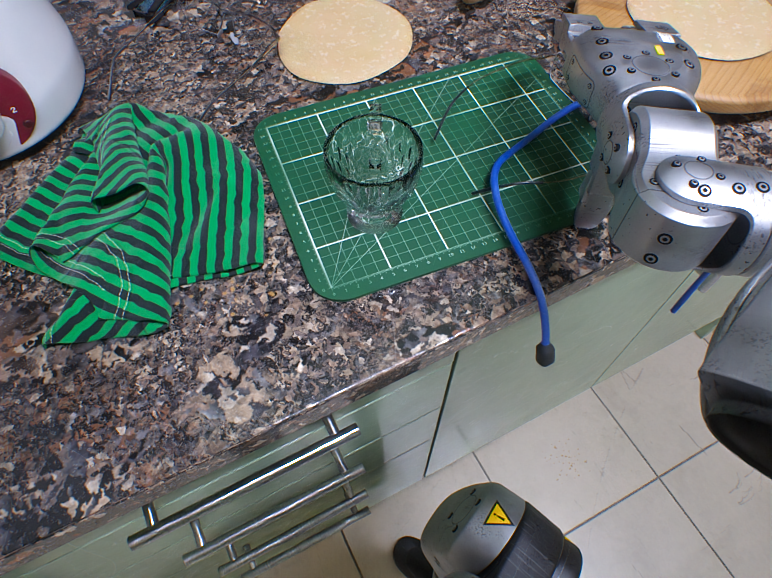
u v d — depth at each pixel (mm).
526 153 506
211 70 575
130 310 412
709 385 169
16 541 345
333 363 405
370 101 543
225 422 383
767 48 523
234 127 531
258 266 440
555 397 1051
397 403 610
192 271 441
